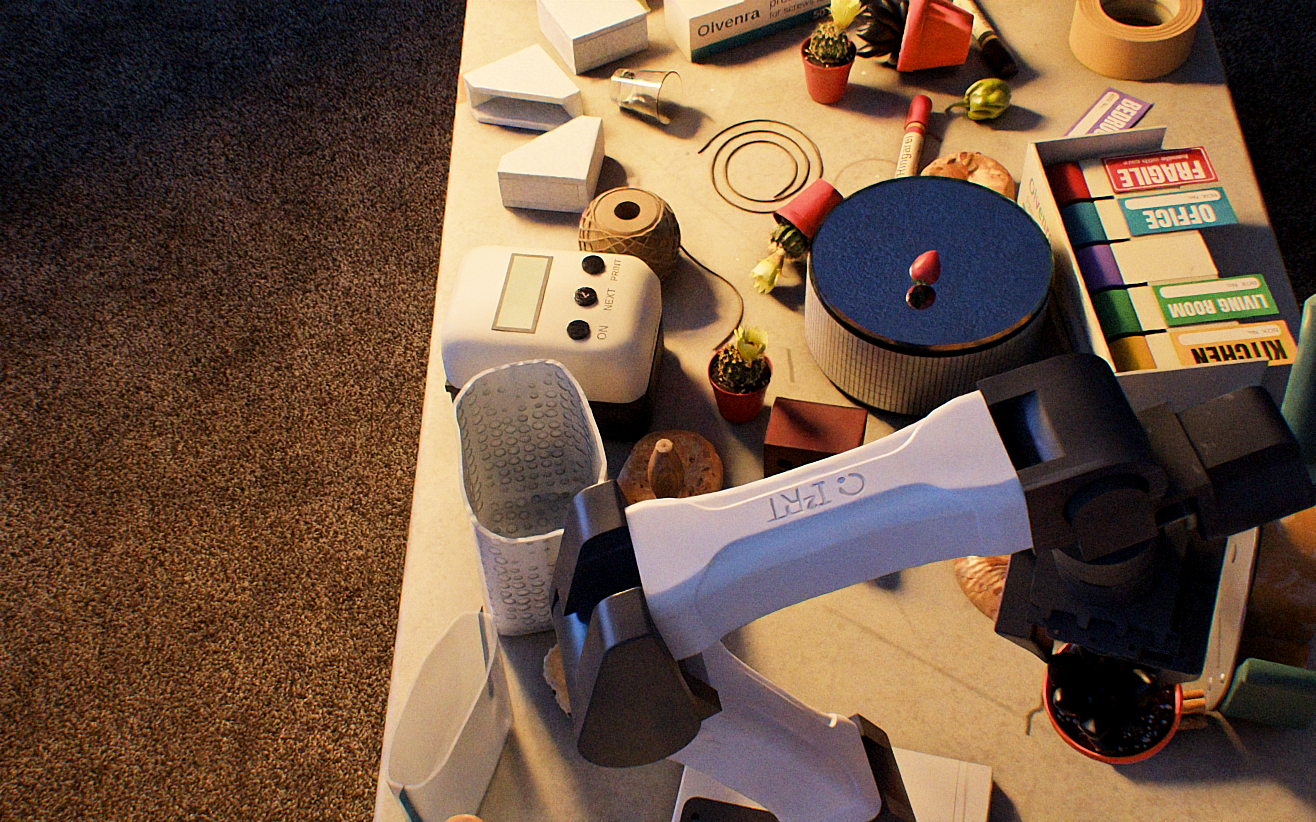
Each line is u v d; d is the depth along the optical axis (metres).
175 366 2.422
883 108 1.614
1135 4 1.666
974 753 1.185
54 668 2.120
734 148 1.584
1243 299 1.357
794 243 1.457
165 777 2.023
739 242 1.510
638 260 1.356
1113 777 1.171
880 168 1.563
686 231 1.521
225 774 2.014
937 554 0.773
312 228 2.590
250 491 2.285
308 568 2.197
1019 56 1.652
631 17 1.644
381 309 2.488
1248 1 2.833
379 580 2.180
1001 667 1.227
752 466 1.350
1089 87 1.619
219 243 2.580
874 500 0.752
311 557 2.207
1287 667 1.093
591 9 1.653
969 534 0.759
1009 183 1.509
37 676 2.114
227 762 2.030
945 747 1.189
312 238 2.580
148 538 2.239
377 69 2.823
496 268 1.347
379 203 2.623
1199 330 1.339
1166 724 0.986
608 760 0.823
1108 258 1.393
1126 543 0.773
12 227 2.620
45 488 2.302
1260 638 1.163
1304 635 1.146
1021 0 1.705
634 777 1.182
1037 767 1.177
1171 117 1.588
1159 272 1.382
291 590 2.176
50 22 2.929
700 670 0.852
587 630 0.818
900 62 1.606
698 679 0.827
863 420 1.309
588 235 1.438
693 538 0.763
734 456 1.357
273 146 2.716
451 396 1.365
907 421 1.373
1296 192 2.558
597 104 1.635
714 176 1.565
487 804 1.174
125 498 2.279
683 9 1.633
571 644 0.823
